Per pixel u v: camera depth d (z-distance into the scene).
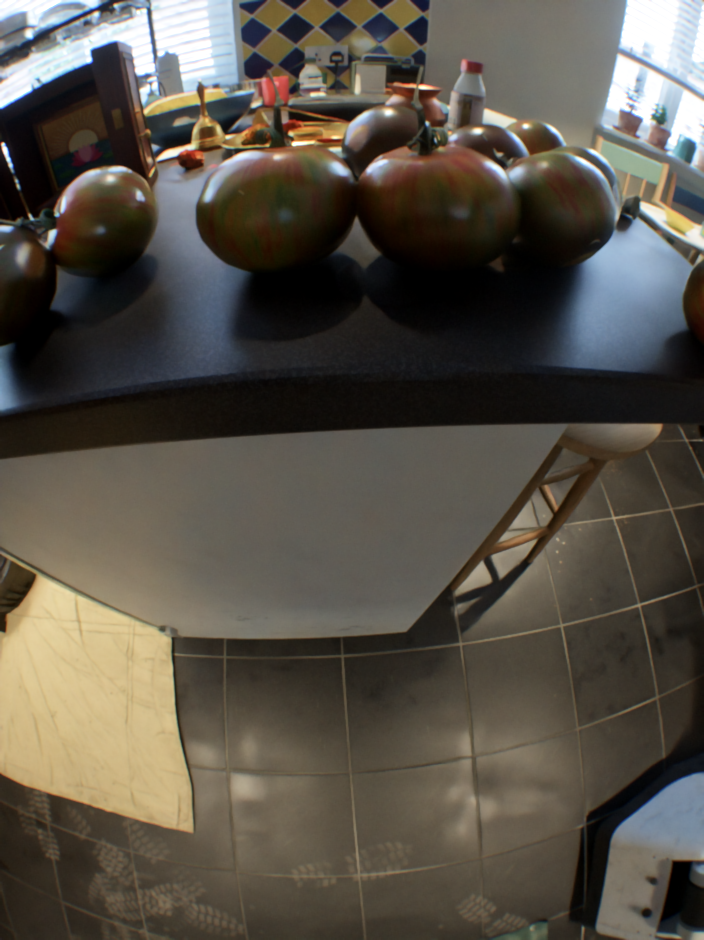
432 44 0.771
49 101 0.230
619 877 0.417
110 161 0.339
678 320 0.189
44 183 0.324
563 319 0.173
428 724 0.817
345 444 0.227
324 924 0.504
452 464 0.255
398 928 0.496
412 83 0.839
